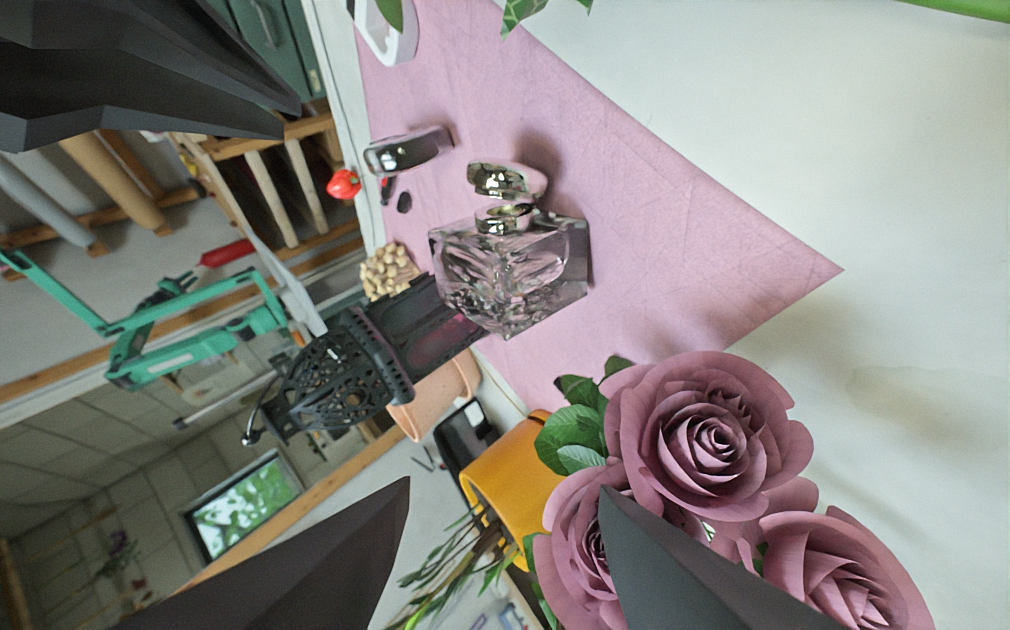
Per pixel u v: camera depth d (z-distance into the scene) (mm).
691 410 188
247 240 2181
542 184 299
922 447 234
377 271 631
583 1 219
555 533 210
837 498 287
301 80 1785
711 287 270
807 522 187
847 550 179
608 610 193
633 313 335
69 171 2135
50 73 179
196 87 206
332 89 552
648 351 345
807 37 182
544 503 484
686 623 77
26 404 1895
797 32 184
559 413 285
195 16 185
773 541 200
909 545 270
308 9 490
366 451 1870
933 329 202
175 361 1718
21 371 1926
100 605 3376
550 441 294
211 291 1635
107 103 185
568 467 277
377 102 479
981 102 162
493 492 478
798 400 268
